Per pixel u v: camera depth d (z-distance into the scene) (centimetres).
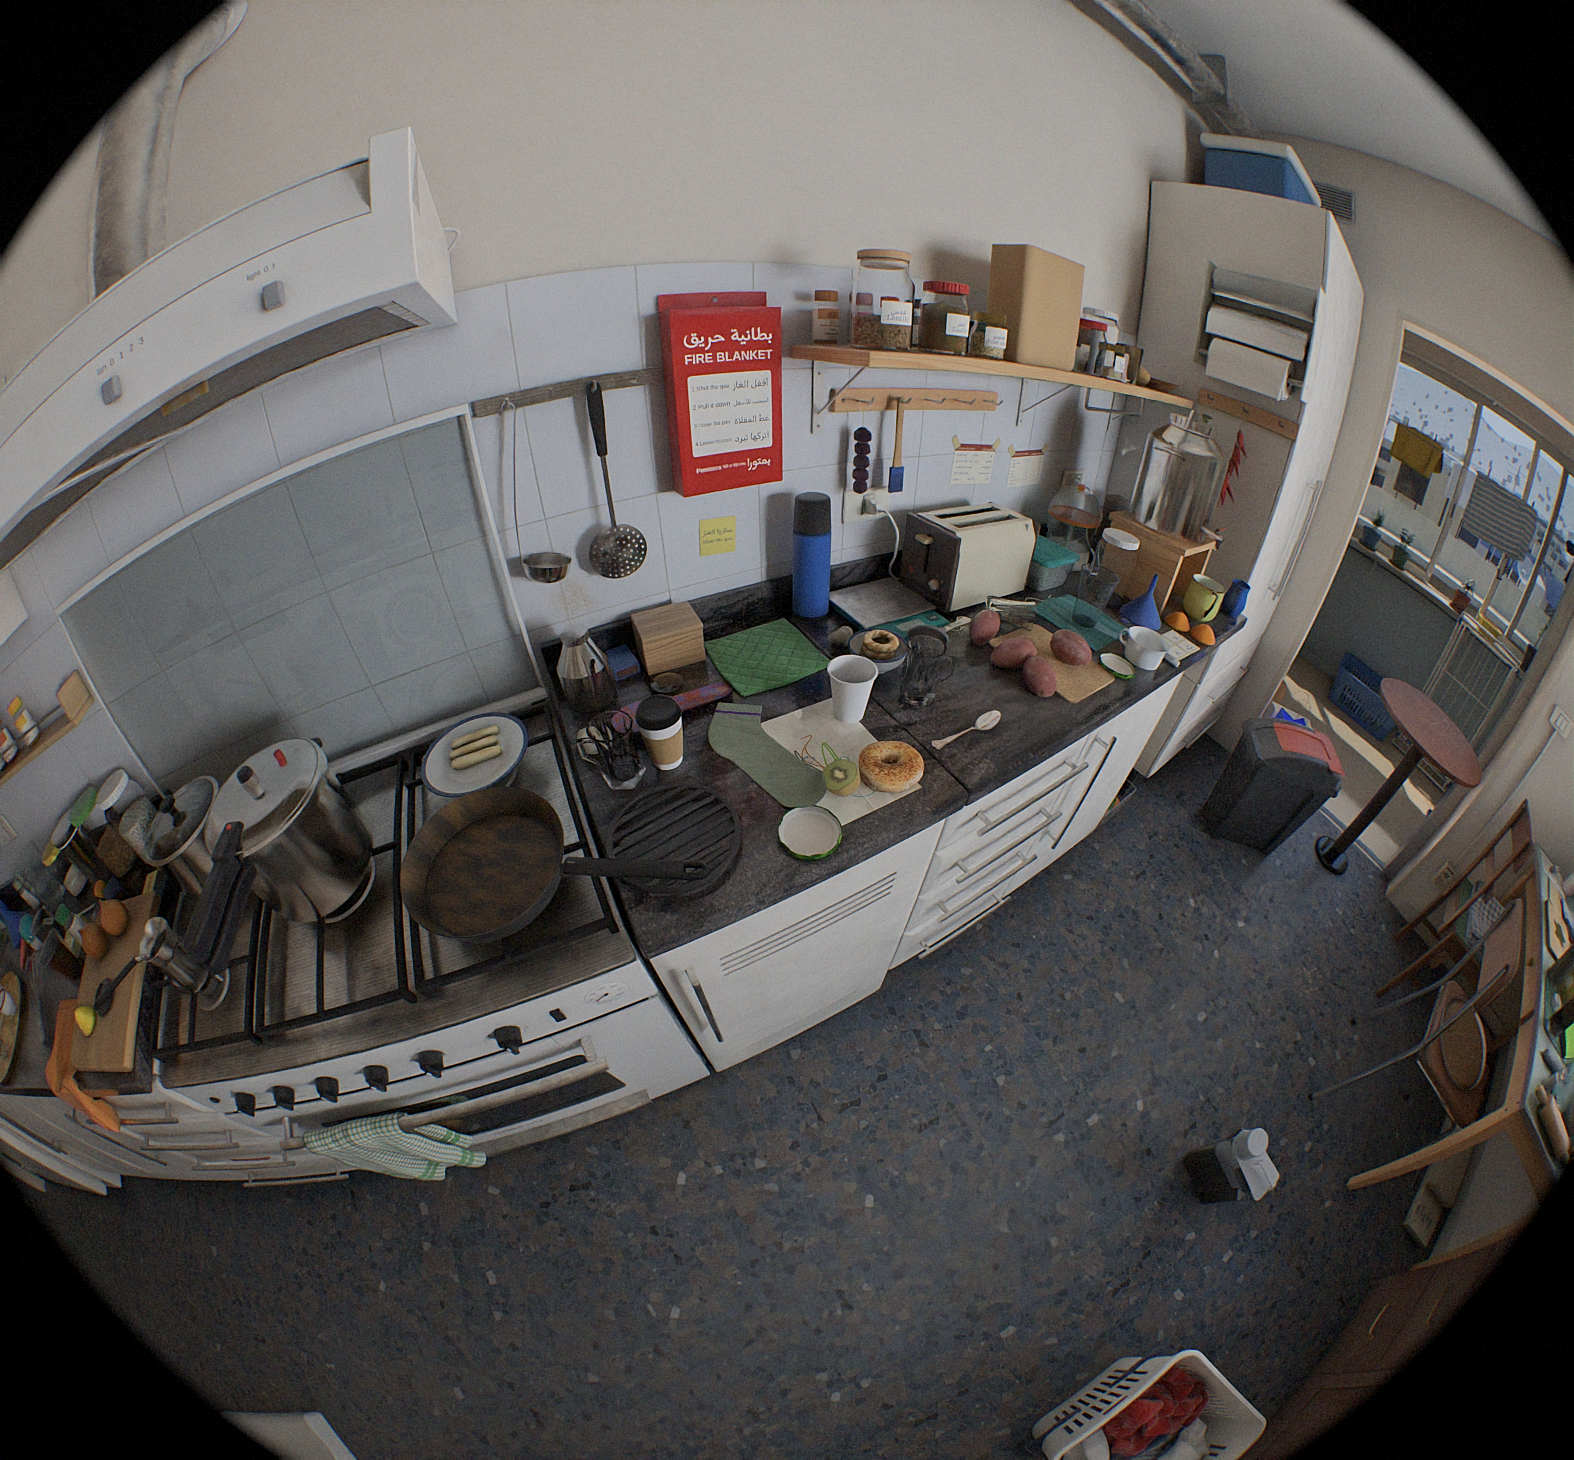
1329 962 114.7
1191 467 94.8
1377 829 153.5
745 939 71.5
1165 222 85.2
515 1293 64.0
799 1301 70.5
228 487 47.2
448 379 59.2
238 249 13.3
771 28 38.3
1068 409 121.2
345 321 27.2
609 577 89.0
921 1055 119.1
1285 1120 80.1
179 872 46.7
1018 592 121.9
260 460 48.6
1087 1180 86.1
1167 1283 56.0
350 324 29.3
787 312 77.2
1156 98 58.6
